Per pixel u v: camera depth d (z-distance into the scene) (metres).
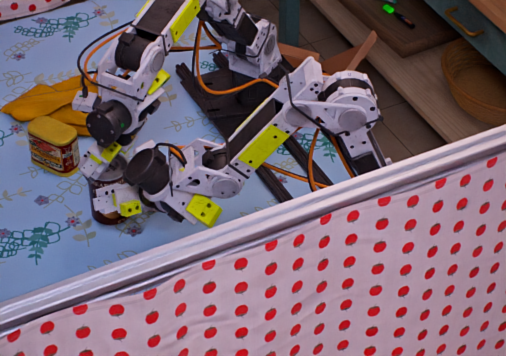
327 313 1.680
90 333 1.483
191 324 1.554
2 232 2.426
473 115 3.675
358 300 1.690
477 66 3.842
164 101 2.715
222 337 1.595
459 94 3.657
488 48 3.145
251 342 1.618
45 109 2.653
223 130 2.603
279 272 1.565
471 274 1.763
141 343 1.514
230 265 1.519
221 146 2.169
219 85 2.694
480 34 3.143
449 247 1.699
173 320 1.523
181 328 1.544
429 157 1.636
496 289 1.828
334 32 4.364
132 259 1.504
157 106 2.244
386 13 4.038
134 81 2.161
